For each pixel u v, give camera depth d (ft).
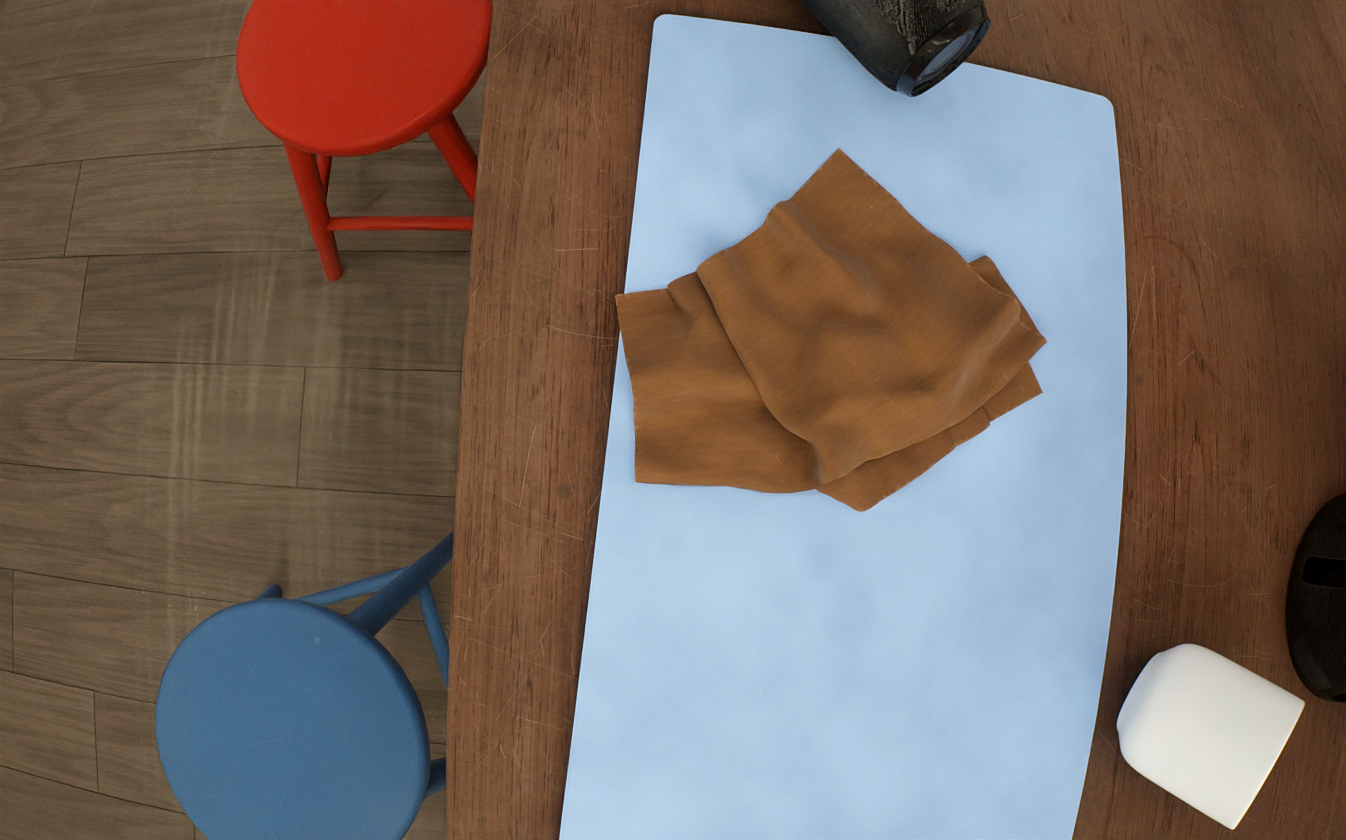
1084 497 1.453
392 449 3.973
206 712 2.408
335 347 4.043
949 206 1.531
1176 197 1.536
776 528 1.469
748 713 1.430
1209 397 1.480
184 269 4.126
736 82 1.575
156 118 4.250
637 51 1.606
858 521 1.465
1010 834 1.376
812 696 1.429
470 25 2.654
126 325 4.102
